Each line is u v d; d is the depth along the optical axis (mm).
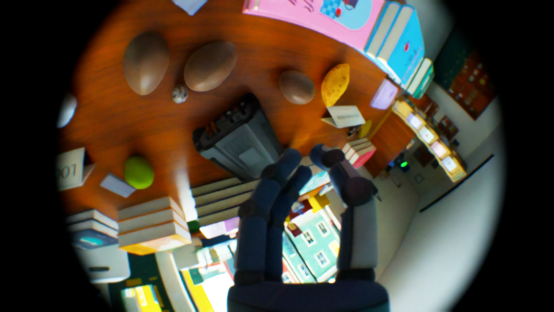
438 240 1350
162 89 154
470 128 1914
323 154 96
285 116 347
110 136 132
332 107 399
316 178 553
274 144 322
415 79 319
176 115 200
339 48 246
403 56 209
